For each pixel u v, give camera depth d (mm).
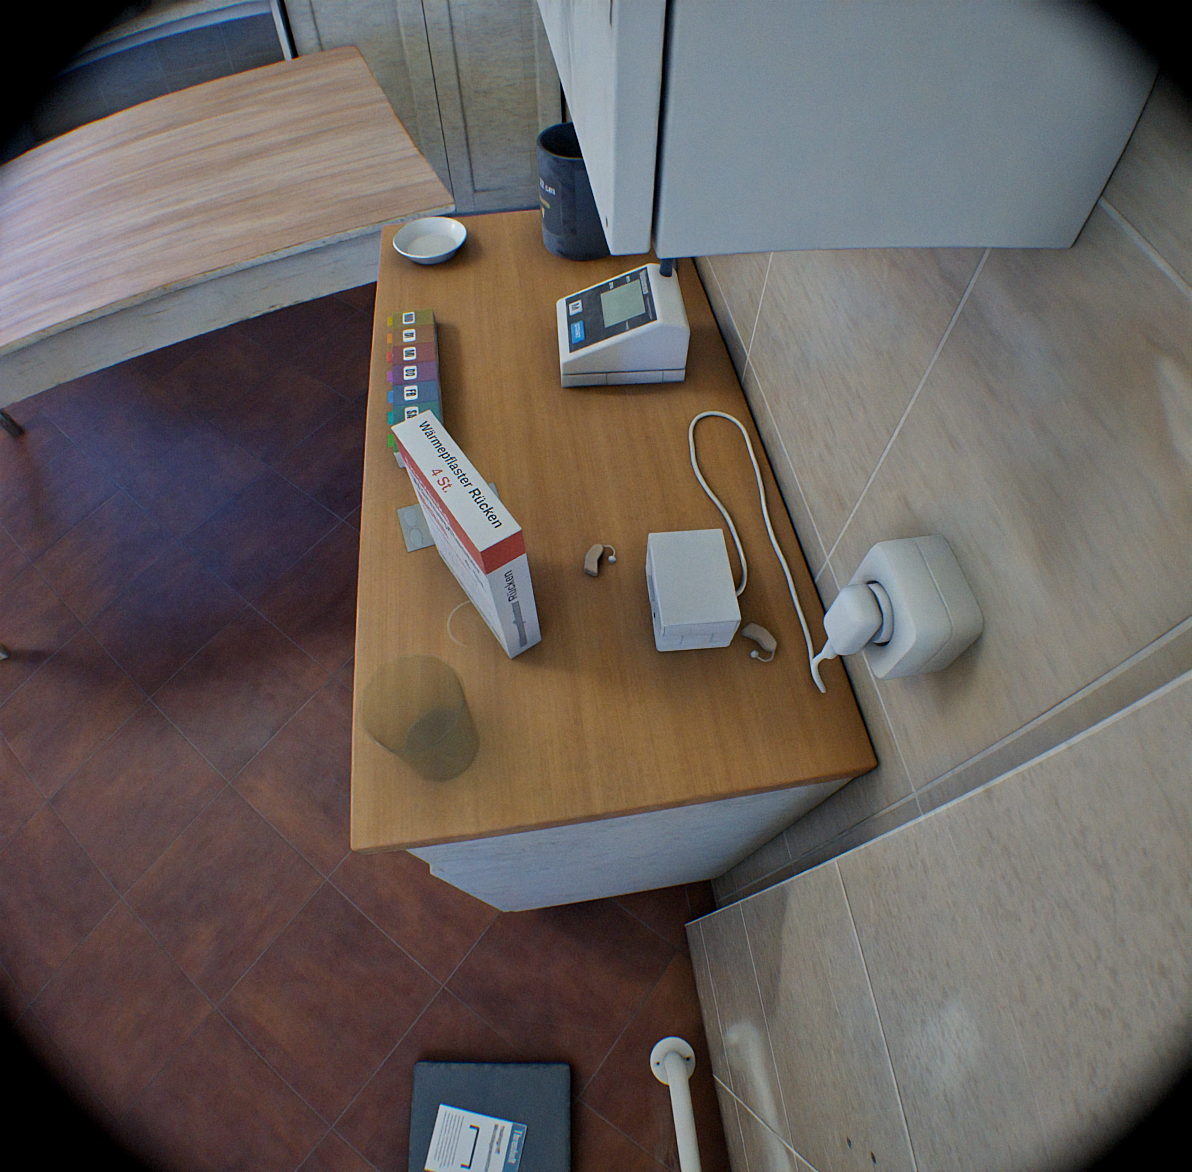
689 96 186
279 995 1099
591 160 246
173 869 1201
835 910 433
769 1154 696
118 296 927
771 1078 655
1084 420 262
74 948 1109
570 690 519
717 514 612
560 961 1150
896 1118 356
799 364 550
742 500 621
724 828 657
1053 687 302
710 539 534
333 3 1600
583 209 750
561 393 689
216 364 1936
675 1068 1008
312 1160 963
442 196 1062
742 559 581
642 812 494
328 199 1071
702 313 762
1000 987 251
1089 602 273
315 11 1611
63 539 1595
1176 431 218
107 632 1461
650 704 514
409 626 545
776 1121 650
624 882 961
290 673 1424
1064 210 234
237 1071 1028
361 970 1129
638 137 195
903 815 467
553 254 819
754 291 629
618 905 1202
